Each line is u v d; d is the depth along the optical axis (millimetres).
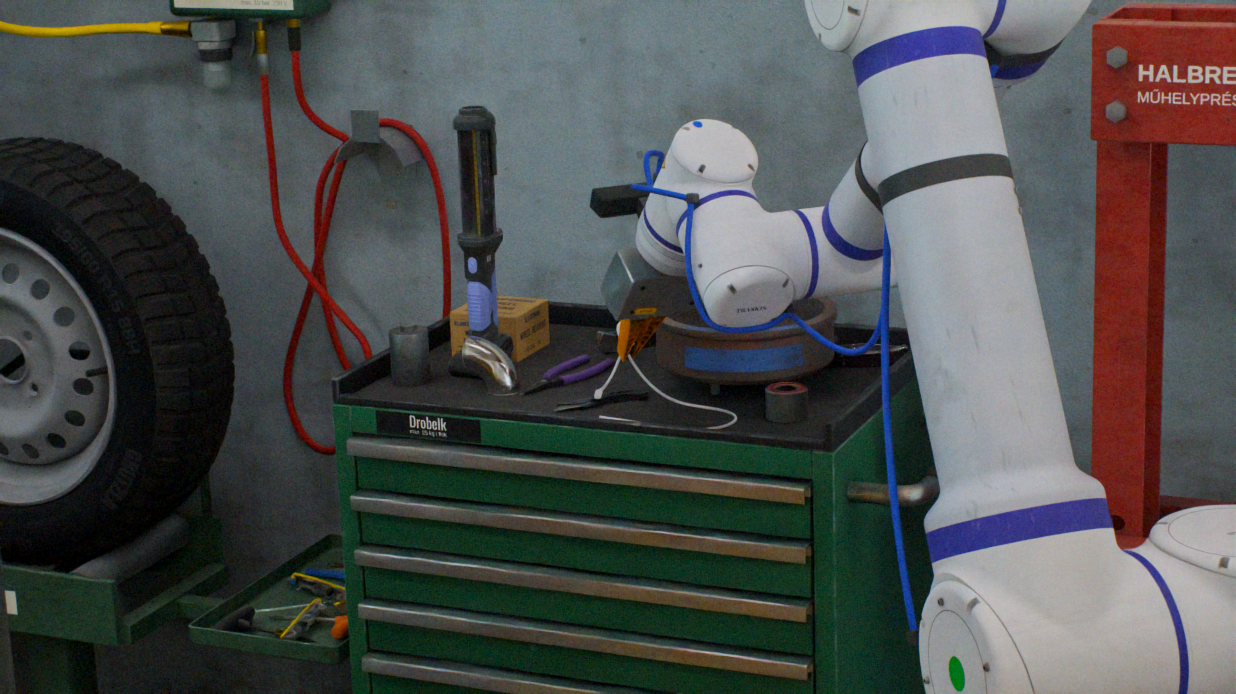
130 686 3944
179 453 3341
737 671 2921
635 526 2911
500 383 3052
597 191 2818
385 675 3142
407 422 3024
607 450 2915
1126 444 2771
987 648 1947
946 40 2071
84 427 3394
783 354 2939
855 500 2848
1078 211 3077
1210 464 3091
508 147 3395
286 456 3694
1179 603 1994
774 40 3188
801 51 3177
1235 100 2583
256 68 3535
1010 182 2076
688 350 2958
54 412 3381
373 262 3538
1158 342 2827
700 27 3227
